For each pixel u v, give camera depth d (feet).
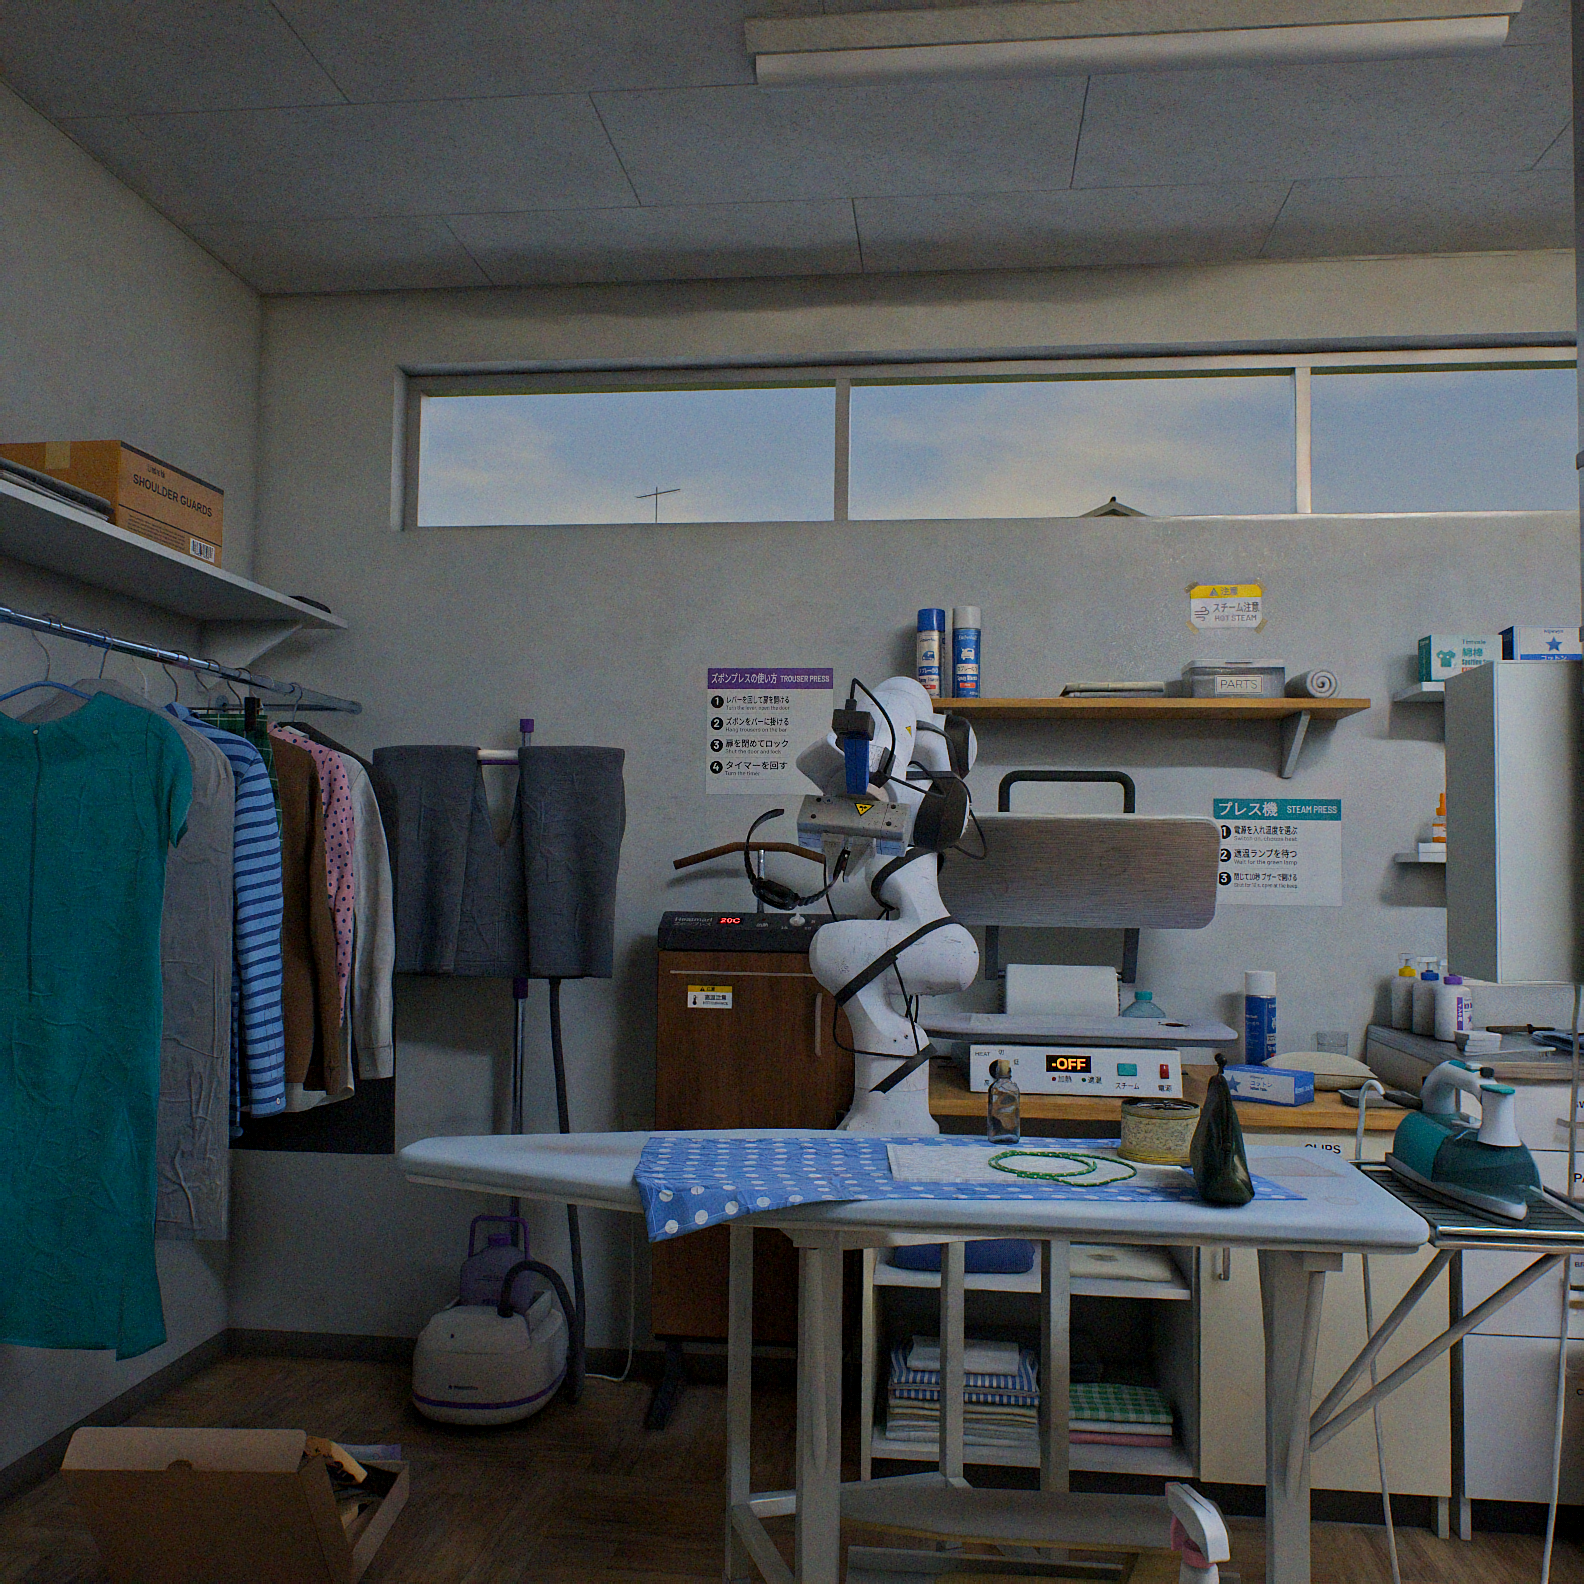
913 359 11.250
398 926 10.246
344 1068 9.292
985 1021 9.348
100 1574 7.730
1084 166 9.373
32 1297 7.016
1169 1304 9.518
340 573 11.475
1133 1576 5.418
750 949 10.287
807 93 8.534
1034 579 10.826
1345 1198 4.908
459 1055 11.138
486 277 11.291
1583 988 10.208
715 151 9.243
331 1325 11.136
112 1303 6.943
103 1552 7.108
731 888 10.963
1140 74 8.281
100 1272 6.945
